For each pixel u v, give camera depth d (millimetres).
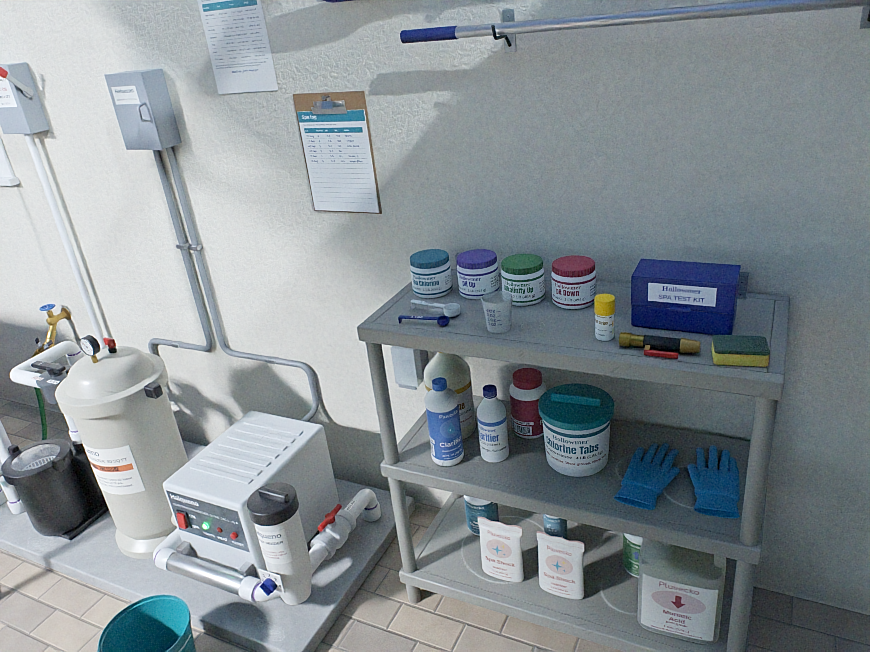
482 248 1832
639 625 1709
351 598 2028
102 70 2150
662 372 1315
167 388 2742
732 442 1713
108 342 2062
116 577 2142
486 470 1716
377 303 2074
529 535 2024
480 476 1697
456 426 1703
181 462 2208
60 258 2676
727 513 1493
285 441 2091
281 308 2263
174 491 1959
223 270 2305
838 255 1460
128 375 2005
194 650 1821
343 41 1746
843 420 1609
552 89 1570
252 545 1911
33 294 2868
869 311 1481
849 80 1318
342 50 1758
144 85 1989
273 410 2511
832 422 1622
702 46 1401
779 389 1229
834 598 1827
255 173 2061
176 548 2029
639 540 1780
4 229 2756
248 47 1876
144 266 2475
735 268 1396
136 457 2066
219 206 2185
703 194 1526
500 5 1540
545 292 1672
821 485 1704
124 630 1829
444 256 1695
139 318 2622
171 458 2157
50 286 2788
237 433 2164
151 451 2089
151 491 2127
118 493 2108
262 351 2396
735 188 1491
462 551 1994
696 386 1297
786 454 1709
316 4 1734
